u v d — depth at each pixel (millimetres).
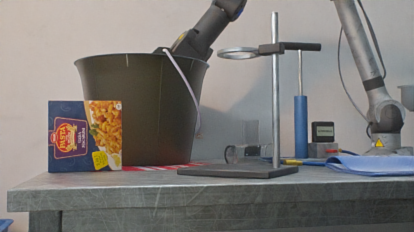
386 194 607
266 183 573
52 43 1220
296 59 1370
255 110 1332
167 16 1293
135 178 643
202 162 1088
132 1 1274
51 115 762
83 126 776
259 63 1344
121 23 1264
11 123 1186
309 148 1110
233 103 1319
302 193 581
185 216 577
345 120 1392
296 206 610
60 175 700
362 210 631
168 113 922
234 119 1317
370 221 632
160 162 925
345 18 1025
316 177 653
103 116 786
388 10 1449
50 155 758
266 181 592
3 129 1180
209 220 583
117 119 792
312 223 614
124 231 560
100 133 783
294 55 1370
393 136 978
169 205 544
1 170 1173
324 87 1384
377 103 984
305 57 1377
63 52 1225
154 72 899
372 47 1428
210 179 624
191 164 984
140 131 906
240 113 1322
